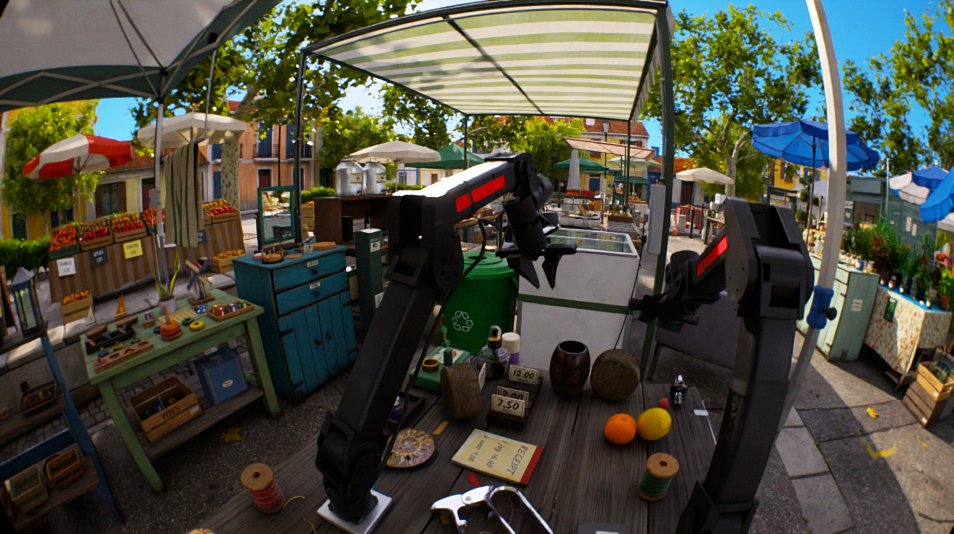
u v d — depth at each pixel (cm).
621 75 247.4
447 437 54.7
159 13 75.5
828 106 36.3
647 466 38.6
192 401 109.9
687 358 226.4
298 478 40.2
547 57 223.6
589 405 63.7
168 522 61.8
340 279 197.2
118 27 64.1
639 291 395.6
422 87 348.0
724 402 165.5
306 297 171.1
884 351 124.6
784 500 80.2
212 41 96.0
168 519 63.2
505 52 220.7
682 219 946.8
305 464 43.5
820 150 289.5
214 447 116.0
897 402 89.4
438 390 67.6
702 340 170.1
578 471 46.0
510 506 39.7
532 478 45.2
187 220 121.5
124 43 77.4
